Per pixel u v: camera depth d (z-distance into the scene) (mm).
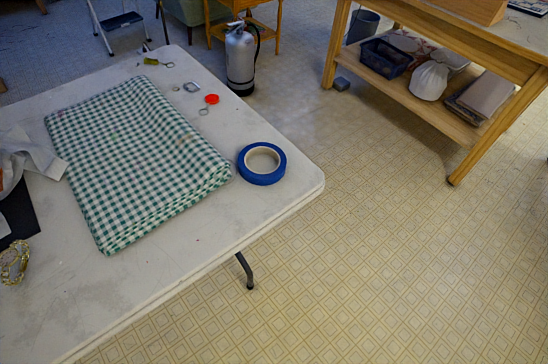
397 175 1651
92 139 723
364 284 1266
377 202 1534
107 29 2135
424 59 1948
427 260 1340
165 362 1047
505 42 1070
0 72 2140
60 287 507
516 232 1443
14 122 767
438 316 1181
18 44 2406
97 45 2411
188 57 982
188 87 879
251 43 1746
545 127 1987
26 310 479
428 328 1151
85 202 607
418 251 1368
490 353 1096
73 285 511
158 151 707
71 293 502
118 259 548
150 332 1110
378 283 1269
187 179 655
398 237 1412
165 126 739
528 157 1790
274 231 1413
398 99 1652
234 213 623
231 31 1699
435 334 1137
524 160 1771
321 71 2249
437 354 1091
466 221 1477
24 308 481
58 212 602
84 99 835
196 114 806
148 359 1050
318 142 1782
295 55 2376
